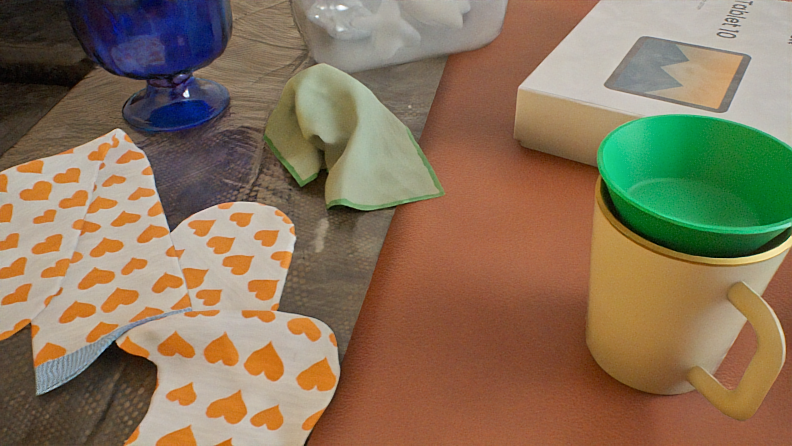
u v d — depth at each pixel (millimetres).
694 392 346
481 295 403
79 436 338
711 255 283
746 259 275
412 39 690
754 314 272
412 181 492
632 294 306
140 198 485
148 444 330
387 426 329
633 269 297
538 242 440
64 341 383
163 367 366
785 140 429
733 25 565
